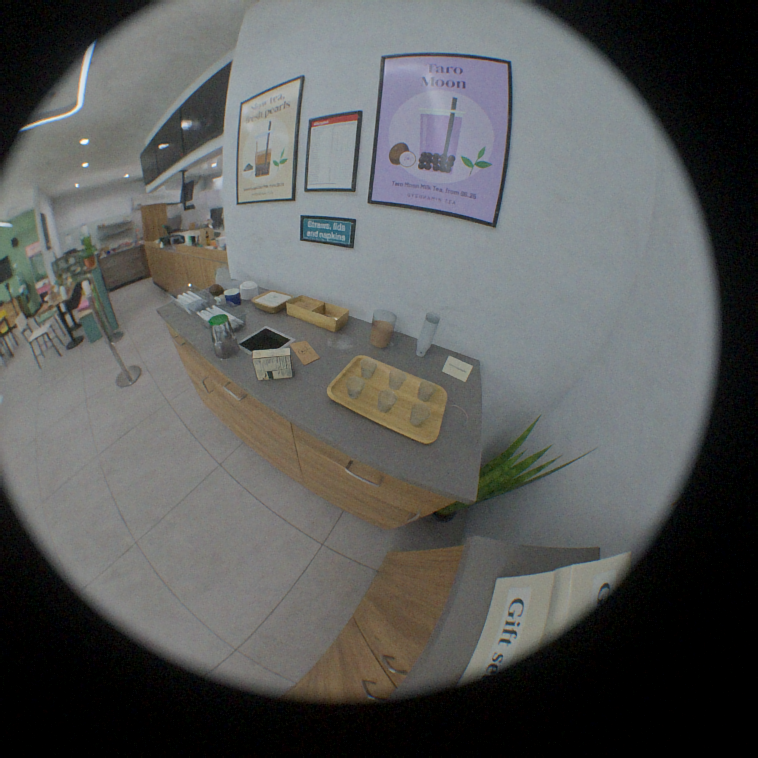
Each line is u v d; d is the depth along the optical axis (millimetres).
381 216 675
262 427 718
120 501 560
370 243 743
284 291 1081
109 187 3026
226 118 731
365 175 627
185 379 1573
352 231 738
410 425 463
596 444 295
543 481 454
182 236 3102
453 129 413
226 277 1760
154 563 367
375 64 376
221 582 434
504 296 578
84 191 2327
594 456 281
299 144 667
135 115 944
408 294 759
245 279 1213
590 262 361
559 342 514
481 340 682
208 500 810
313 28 317
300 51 410
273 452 838
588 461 295
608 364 357
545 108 223
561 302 469
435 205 564
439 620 109
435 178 522
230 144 808
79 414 872
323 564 628
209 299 983
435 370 655
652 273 177
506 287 563
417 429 453
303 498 944
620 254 277
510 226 478
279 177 776
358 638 193
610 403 300
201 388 1057
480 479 557
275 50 426
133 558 321
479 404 526
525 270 506
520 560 160
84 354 1458
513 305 571
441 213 561
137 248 3431
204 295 1024
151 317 2392
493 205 472
